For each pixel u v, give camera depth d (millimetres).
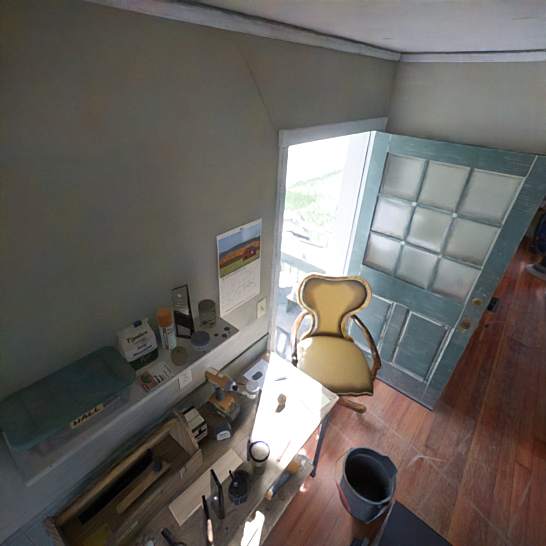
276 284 1796
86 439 909
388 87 2011
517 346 3343
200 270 1306
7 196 726
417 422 2534
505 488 2159
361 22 1044
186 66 936
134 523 1135
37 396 885
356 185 2359
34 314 865
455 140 1933
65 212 830
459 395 2775
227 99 1093
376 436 2418
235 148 1206
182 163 1050
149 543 1151
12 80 664
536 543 1923
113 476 1111
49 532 960
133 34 800
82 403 872
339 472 2183
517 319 3736
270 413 1618
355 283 2300
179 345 1238
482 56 1706
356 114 1821
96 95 786
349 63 1579
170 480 1227
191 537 1172
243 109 1164
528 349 3303
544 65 1587
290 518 1942
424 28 1099
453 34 1201
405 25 1058
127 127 871
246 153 1260
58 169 782
